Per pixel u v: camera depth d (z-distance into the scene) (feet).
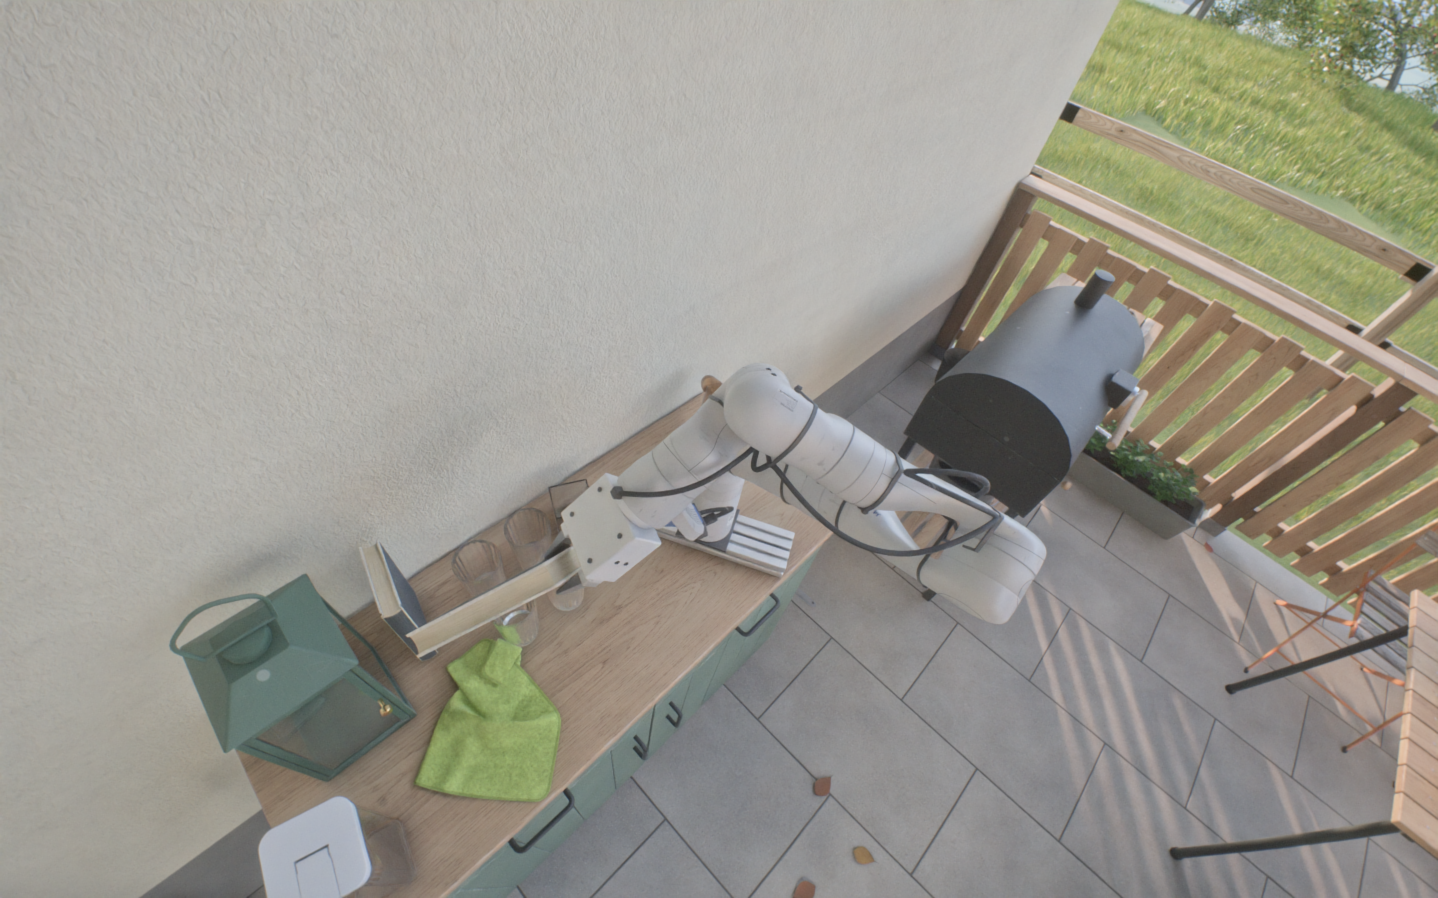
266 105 1.526
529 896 4.629
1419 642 4.284
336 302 2.035
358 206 1.884
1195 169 10.286
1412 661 4.170
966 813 5.361
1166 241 6.804
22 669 1.936
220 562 2.334
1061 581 7.185
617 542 1.931
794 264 4.402
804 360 5.857
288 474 2.326
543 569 1.975
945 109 4.597
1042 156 16.908
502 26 1.848
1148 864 5.160
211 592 2.389
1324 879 5.113
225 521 2.237
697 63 2.528
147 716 2.520
